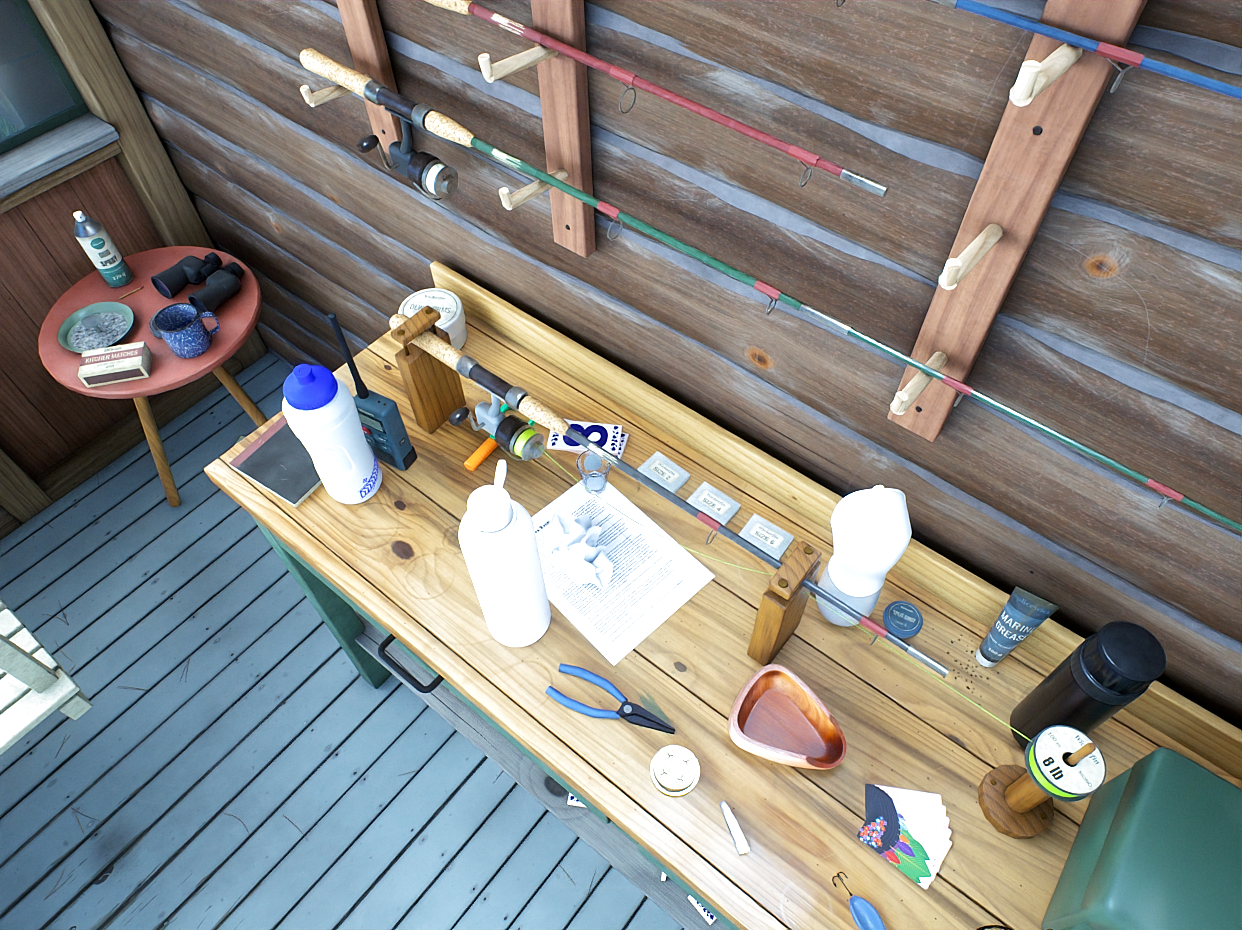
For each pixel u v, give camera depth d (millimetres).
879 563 944
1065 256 735
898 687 1050
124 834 1707
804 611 1113
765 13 764
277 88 1435
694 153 933
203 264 1845
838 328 862
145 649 1948
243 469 1248
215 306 1790
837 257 904
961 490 1021
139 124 1881
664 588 1134
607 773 990
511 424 1171
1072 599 1008
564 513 1193
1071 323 778
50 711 1420
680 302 1116
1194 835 800
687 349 1190
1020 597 947
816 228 901
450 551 1172
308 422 1054
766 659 1046
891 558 939
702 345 1165
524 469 1256
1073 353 802
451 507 1216
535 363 1385
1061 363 814
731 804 968
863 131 791
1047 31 592
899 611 1092
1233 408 736
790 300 882
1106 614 989
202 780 1770
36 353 2027
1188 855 789
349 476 1158
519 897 1633
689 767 976
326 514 1211
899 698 1041
